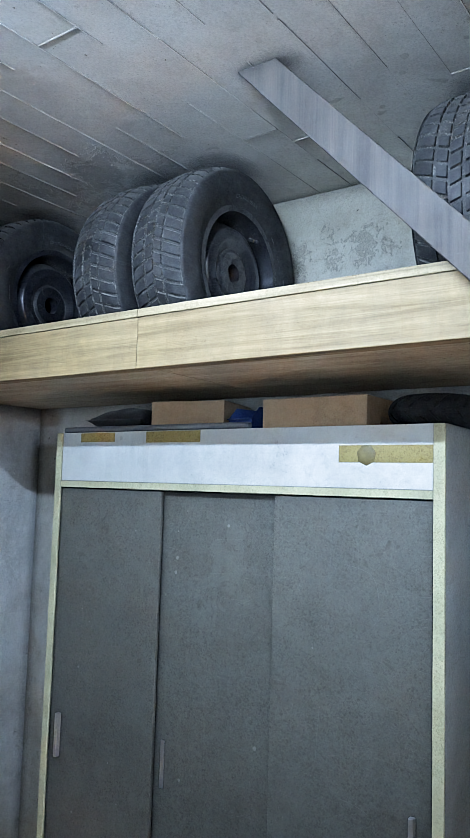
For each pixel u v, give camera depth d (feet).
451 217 4.698
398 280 5.048
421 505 6.014
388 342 5.047
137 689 7.573
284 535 6.735
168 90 6.134
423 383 6.953
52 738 8.219
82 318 6.841
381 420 6.699
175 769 7.284
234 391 7.942
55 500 8.509
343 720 6.231
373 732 6.068
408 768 5.872
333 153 5.252
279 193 8.203
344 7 5.015
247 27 5.267
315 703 6.396
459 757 5.957
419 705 5.869
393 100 6.190
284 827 6.456
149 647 7.533
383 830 5.942
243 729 6.874
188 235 6.596
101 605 7.977
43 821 8.146
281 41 5.420
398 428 6.172
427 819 5.748
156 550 7.601
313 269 8.136
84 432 8.393
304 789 6.380
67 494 8.450
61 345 6.990
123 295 7.055
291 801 6.441
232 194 7.199
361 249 7.814
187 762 7.208
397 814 5.889
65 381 7.554
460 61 5.605
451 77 5.819
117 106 6.422
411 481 6.062
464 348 5.228
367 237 7.786
